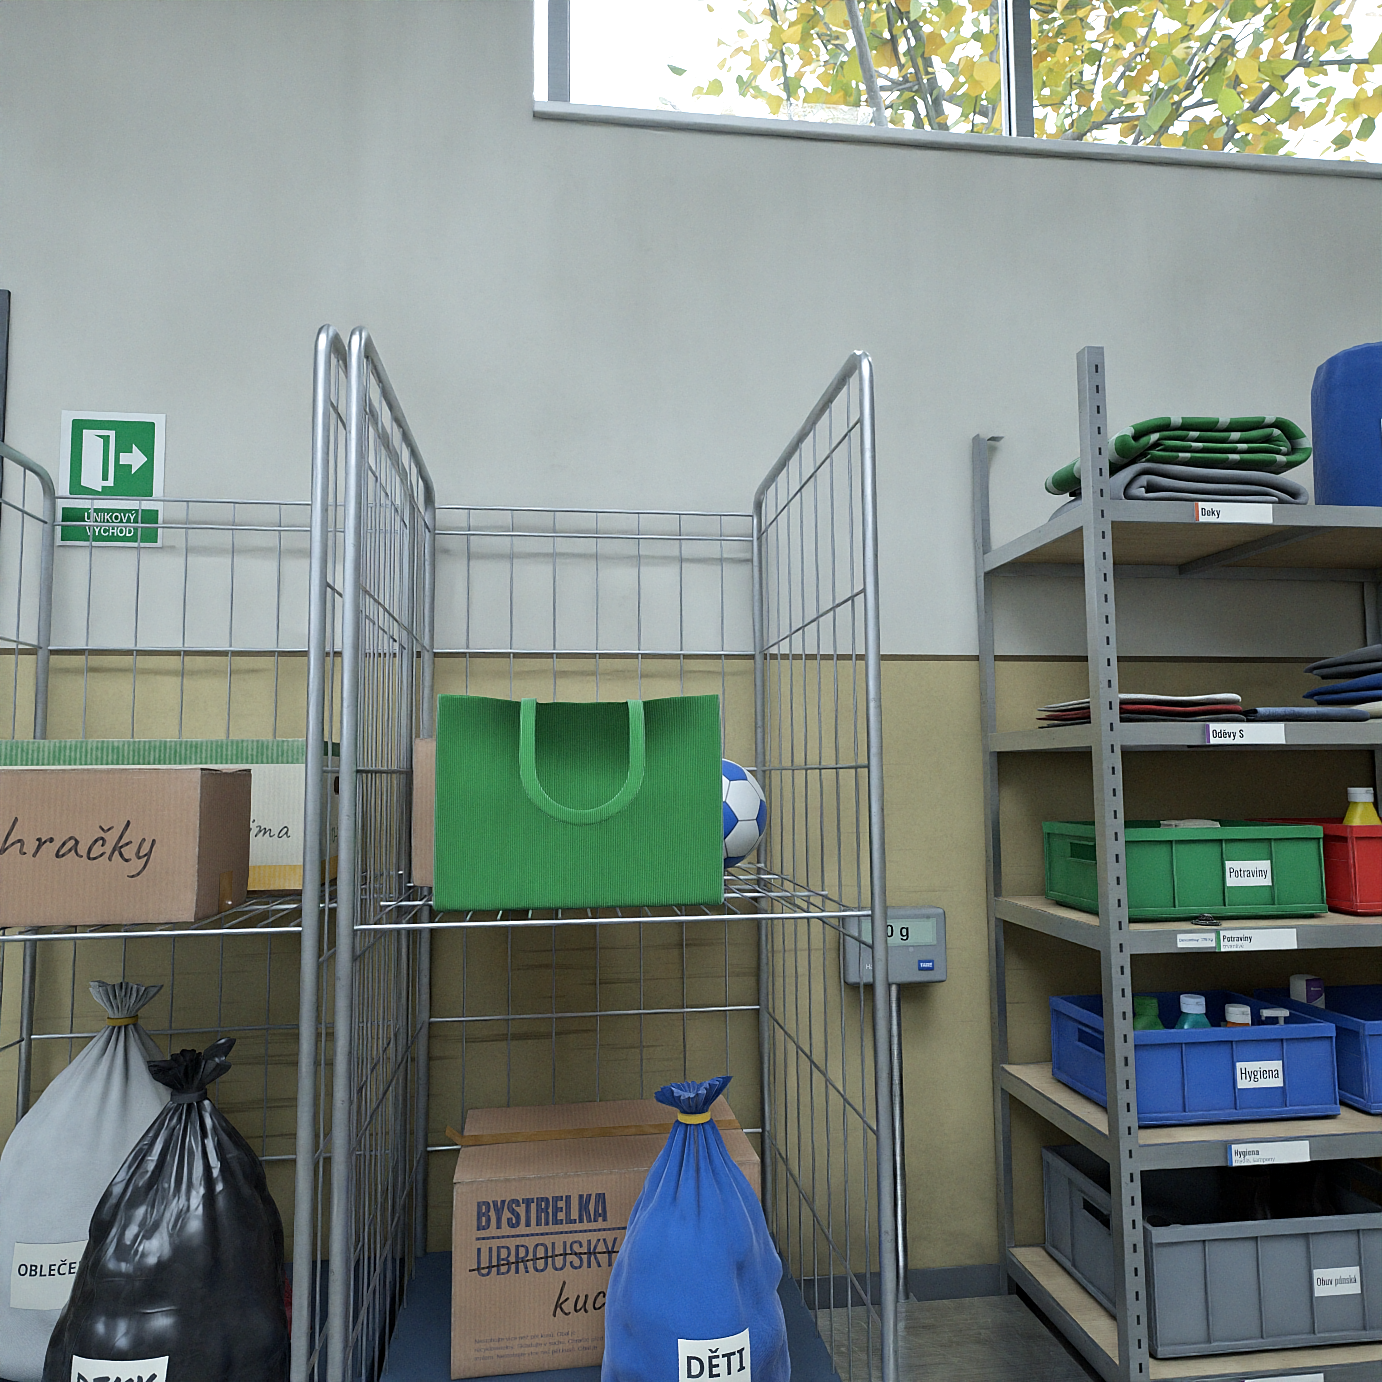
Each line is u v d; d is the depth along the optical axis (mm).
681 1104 1464
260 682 2070
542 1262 1606
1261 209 2461
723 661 2159
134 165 2121
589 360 2214
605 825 1423
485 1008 2075
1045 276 2372
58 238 2090
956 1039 2197
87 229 2099
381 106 2200
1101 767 1756
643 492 2206
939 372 2319
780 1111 2136
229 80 2162
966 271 2347
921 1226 2155
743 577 2220
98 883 1285
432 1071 2052
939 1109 2180
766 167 2304
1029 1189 2191
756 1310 1397
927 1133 2173
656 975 2125
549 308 2212
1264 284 2446
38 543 2036
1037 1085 2039
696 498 2220
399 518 1701
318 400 1308
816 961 2172
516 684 2137
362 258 2168
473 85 2230
